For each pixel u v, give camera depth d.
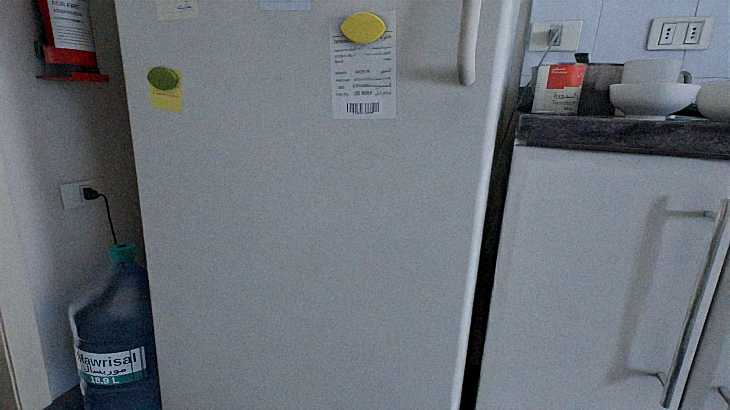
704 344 0.584
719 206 0.505
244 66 0.641
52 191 1.070
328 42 0.580
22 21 0.960
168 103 0.715
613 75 0.752
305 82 0.608
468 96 0.528
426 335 0.639
